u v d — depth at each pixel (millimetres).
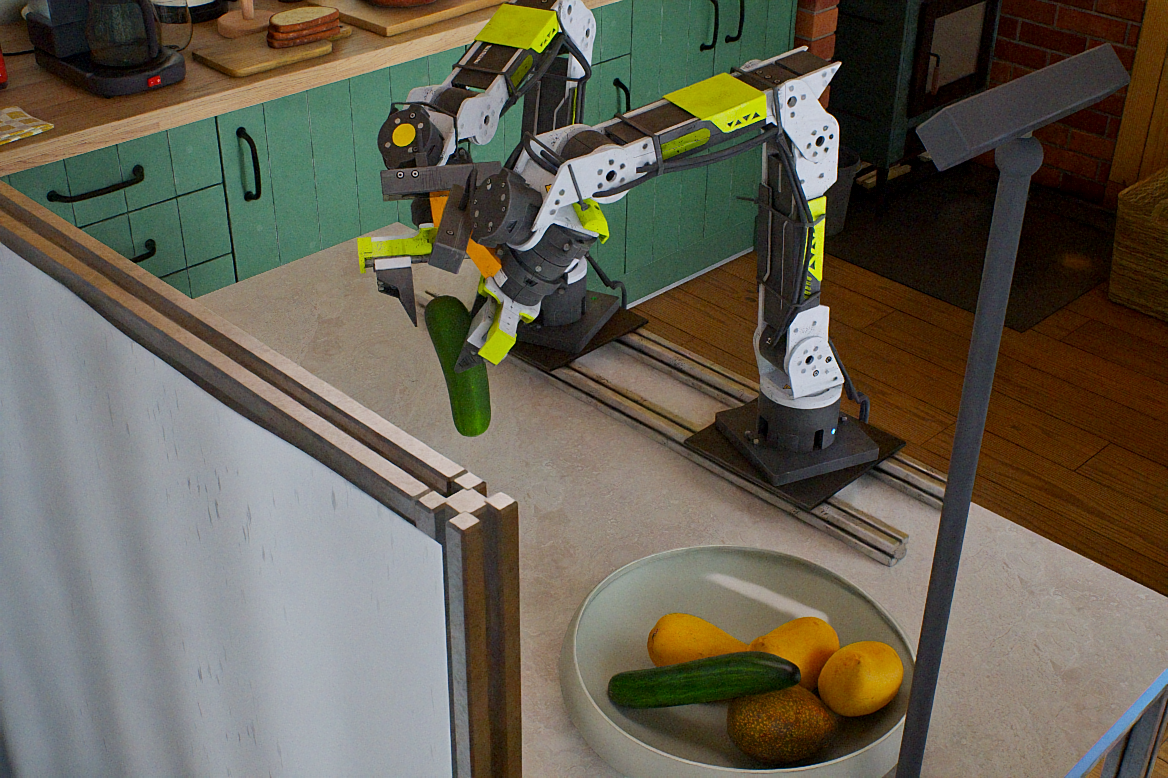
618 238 3540
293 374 643
